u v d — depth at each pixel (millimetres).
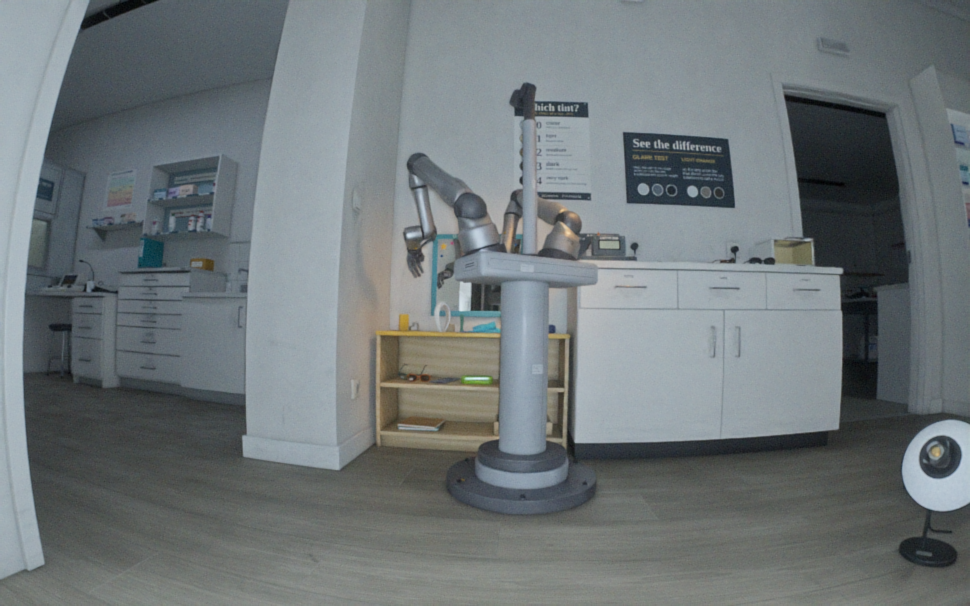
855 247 5991
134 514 966
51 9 622
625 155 2297
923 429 675
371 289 2055
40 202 2980
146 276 2842
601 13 2377
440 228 2363
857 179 4995
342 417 1692
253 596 728
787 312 1732
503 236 1917
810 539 915
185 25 2485
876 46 2210
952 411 1923
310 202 1698
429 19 2464
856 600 619
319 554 946
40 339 3008
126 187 3423
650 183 2275
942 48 2156
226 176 3172
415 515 1233
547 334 1526
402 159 2408
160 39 2578
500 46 2411
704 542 1000
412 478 1567
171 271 2851
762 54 2278
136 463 1357
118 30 2354
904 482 693
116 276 3369
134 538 843
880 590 625
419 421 2123
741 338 1744
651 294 1791
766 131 2248
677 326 1772
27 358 2852
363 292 1947
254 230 1712
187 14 2374
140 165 3426
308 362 1654
